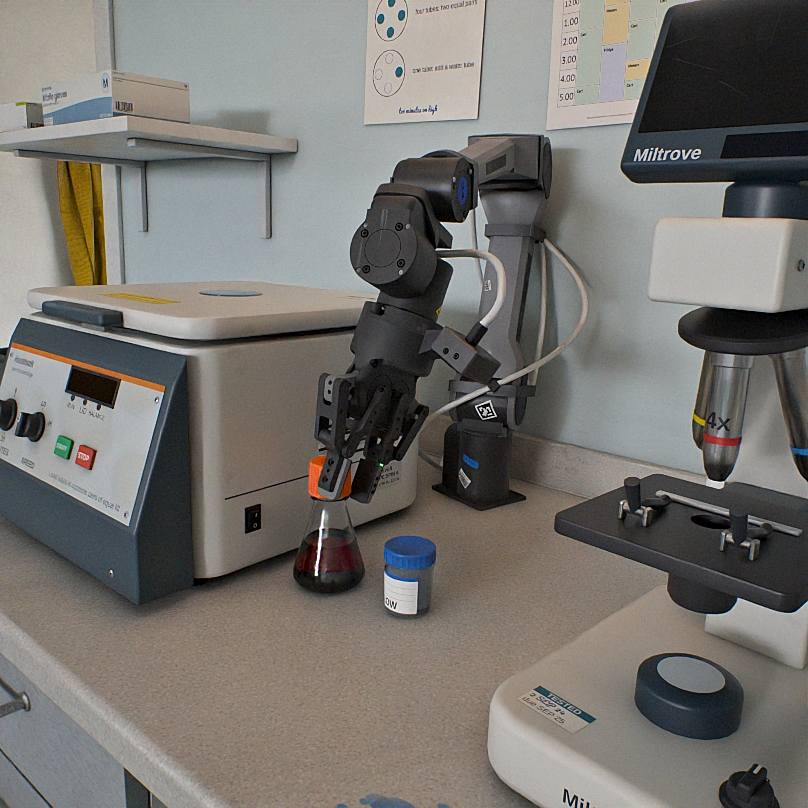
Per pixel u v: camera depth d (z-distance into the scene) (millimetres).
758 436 497
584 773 404
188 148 1174
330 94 1182
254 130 1313
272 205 1310
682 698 428
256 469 695
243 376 666
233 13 1304
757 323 400
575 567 764
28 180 2581
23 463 753
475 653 602
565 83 922
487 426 917
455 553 787
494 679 568
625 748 416
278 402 701
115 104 1062
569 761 411
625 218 898
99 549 662
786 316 404
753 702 462
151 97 1098
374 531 837
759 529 398
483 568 754
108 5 1537
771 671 496
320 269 1255
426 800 445
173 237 1522
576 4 898
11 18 2454
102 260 2739
